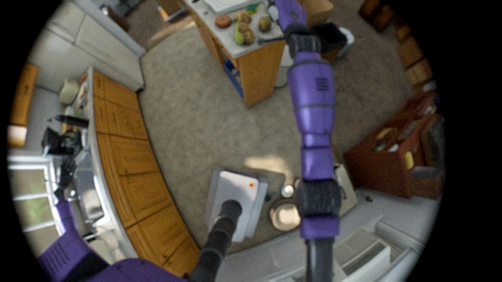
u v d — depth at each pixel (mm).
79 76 938
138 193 1063
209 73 1615
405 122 732
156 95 1750
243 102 1512
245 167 1468
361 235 585
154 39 1886
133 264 278
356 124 1243
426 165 425
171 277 286
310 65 275
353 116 1254
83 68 904
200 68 1645
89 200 863
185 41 1736
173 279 281
